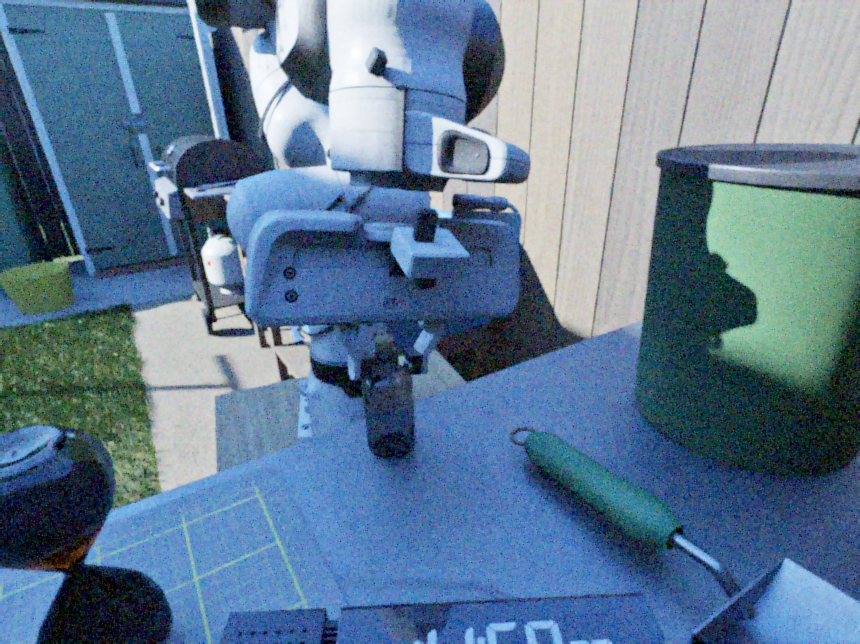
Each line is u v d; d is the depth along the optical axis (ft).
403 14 0.866
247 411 2.629
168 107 11.589
